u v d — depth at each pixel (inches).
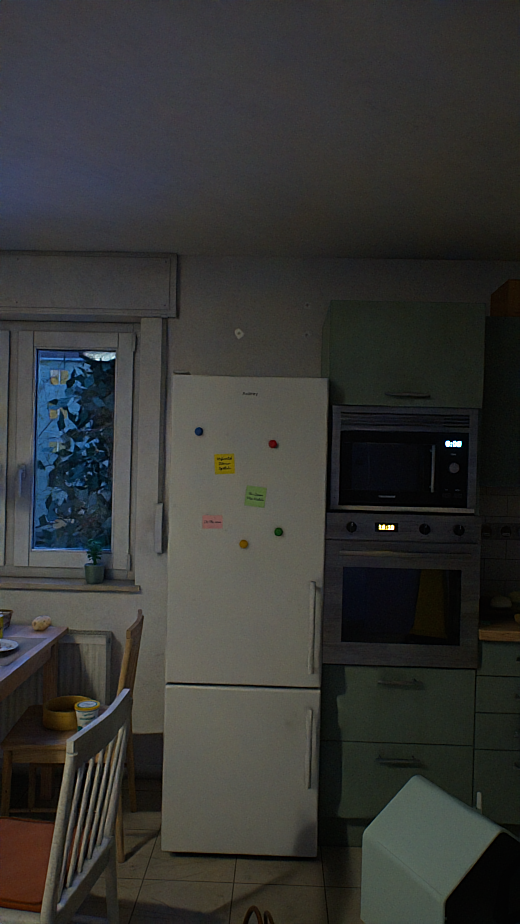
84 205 104.55
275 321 128.76
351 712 105.99
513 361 114.45
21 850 73.20
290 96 71.52
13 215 109.79
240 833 102.92
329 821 108.76
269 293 128.76
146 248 125.58
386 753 105.90
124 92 71.56
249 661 102.70
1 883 67.37
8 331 134.11
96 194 99.98
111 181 95.06
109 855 77.45
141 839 109.35
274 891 97.10
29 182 96.15
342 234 114.98
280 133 79.73
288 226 111.69
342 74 67.19
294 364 128.73
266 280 128.75
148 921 90.19
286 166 88.72
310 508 102.30
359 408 105.78
